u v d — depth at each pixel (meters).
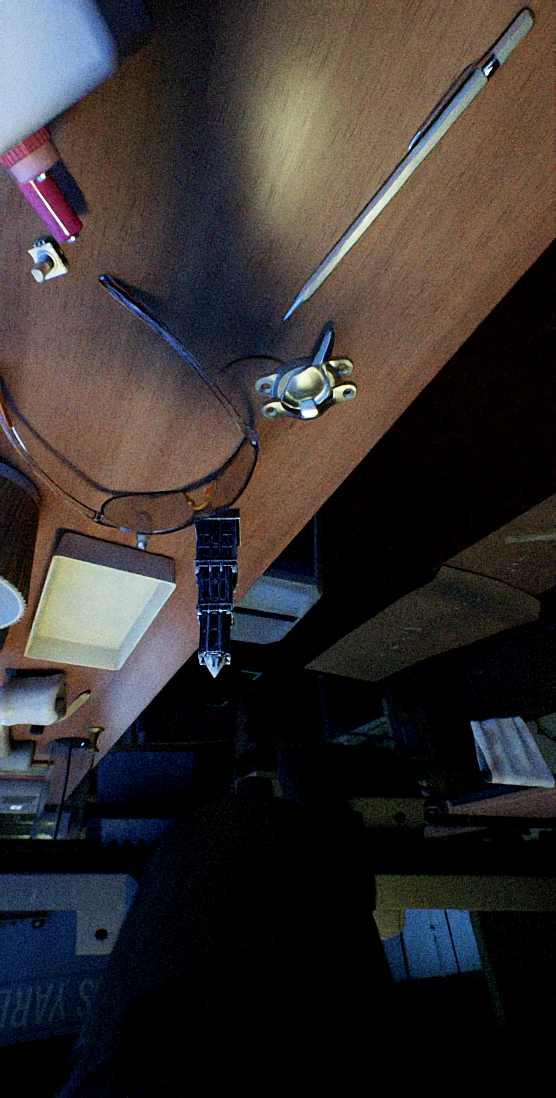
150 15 0.183
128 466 0.364
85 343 0.284
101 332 0.279
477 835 5.646
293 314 0.273
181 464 0.365
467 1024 9.223
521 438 1.651
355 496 1.847
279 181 0.225
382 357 0.301
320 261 0.254
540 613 2.715
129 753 0.140
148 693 0.747
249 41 0.189
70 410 0.321
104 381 0.305
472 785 6.073
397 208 0.237
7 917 6.995
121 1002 0.069
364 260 0.255
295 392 0.303
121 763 0.141
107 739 0.933
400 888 0.123
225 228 0.240
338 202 0.233
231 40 0.189
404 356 0.301
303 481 0.386
